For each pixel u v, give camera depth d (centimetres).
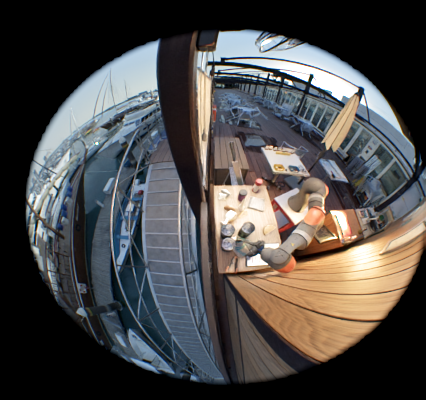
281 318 14.7
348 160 310.3
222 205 120.8
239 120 428.7
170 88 20.5
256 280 65.4
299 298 23.0
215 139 225.3
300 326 9.4
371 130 164.5
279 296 29.3
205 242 77.3
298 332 7.8
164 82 17.5
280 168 168.6
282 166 168.1
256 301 28.7
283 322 12.8
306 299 20.6
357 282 14.9
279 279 56.3
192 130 39.5
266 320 15.3
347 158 322.3
